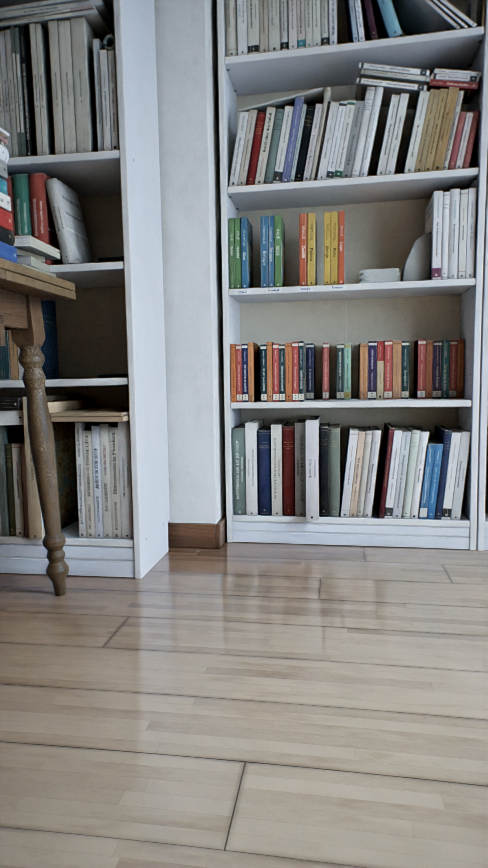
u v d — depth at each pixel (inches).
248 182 71.53
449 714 37.12
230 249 72.28
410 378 78.03
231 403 73.88
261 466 74.19
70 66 58.88
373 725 36.03
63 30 58.66
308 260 70.88
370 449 72.01
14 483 64.09
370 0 67.24
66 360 72.73
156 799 30.15
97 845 27.37
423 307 76.93
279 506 74.25
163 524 70.29
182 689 40.40
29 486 62.70
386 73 67.93
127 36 58.88
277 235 71.20
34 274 50.00
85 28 58.48
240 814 29.04
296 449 73.27
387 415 78.96
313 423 70.78
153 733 35.56
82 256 63.19
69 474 69.29
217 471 73.84
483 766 32.34
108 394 72.29
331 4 67.87
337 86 76.07
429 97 67.41
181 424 72.57
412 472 71.27
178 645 46.95
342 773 31.84
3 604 56.31
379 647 46.12
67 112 59.37
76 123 59.28
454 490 70.75
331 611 53.15
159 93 69.17
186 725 36.29
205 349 71.19
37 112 59.76
